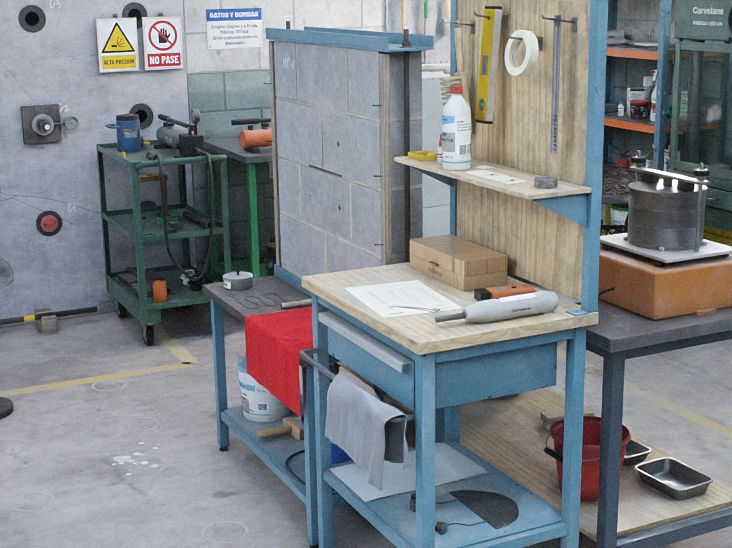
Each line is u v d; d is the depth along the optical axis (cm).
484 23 294.3
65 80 557.0
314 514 338.4
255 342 355.7
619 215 641.1
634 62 671.4
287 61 379.6
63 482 390.6
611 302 312.0
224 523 359.1
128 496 379.2
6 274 564.8
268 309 370.7
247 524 358.4
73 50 555.6
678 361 502.7
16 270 566.6
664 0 575.8
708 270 301.2
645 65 662.9
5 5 537.4
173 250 600.2
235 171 605.8
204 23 581.2
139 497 378.4
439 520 294.0
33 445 422.3
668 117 615.5
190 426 438.3
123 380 490.0
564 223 282.0
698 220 301.0
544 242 290.9
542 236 291.4
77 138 565.7
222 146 567.2
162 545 345.8
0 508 371.7
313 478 335.5
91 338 548.9
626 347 285.3
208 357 518.5
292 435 385.8
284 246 403.0
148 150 557.9
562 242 283.8
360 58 329.6
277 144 397.1
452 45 319.0
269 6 594.3
